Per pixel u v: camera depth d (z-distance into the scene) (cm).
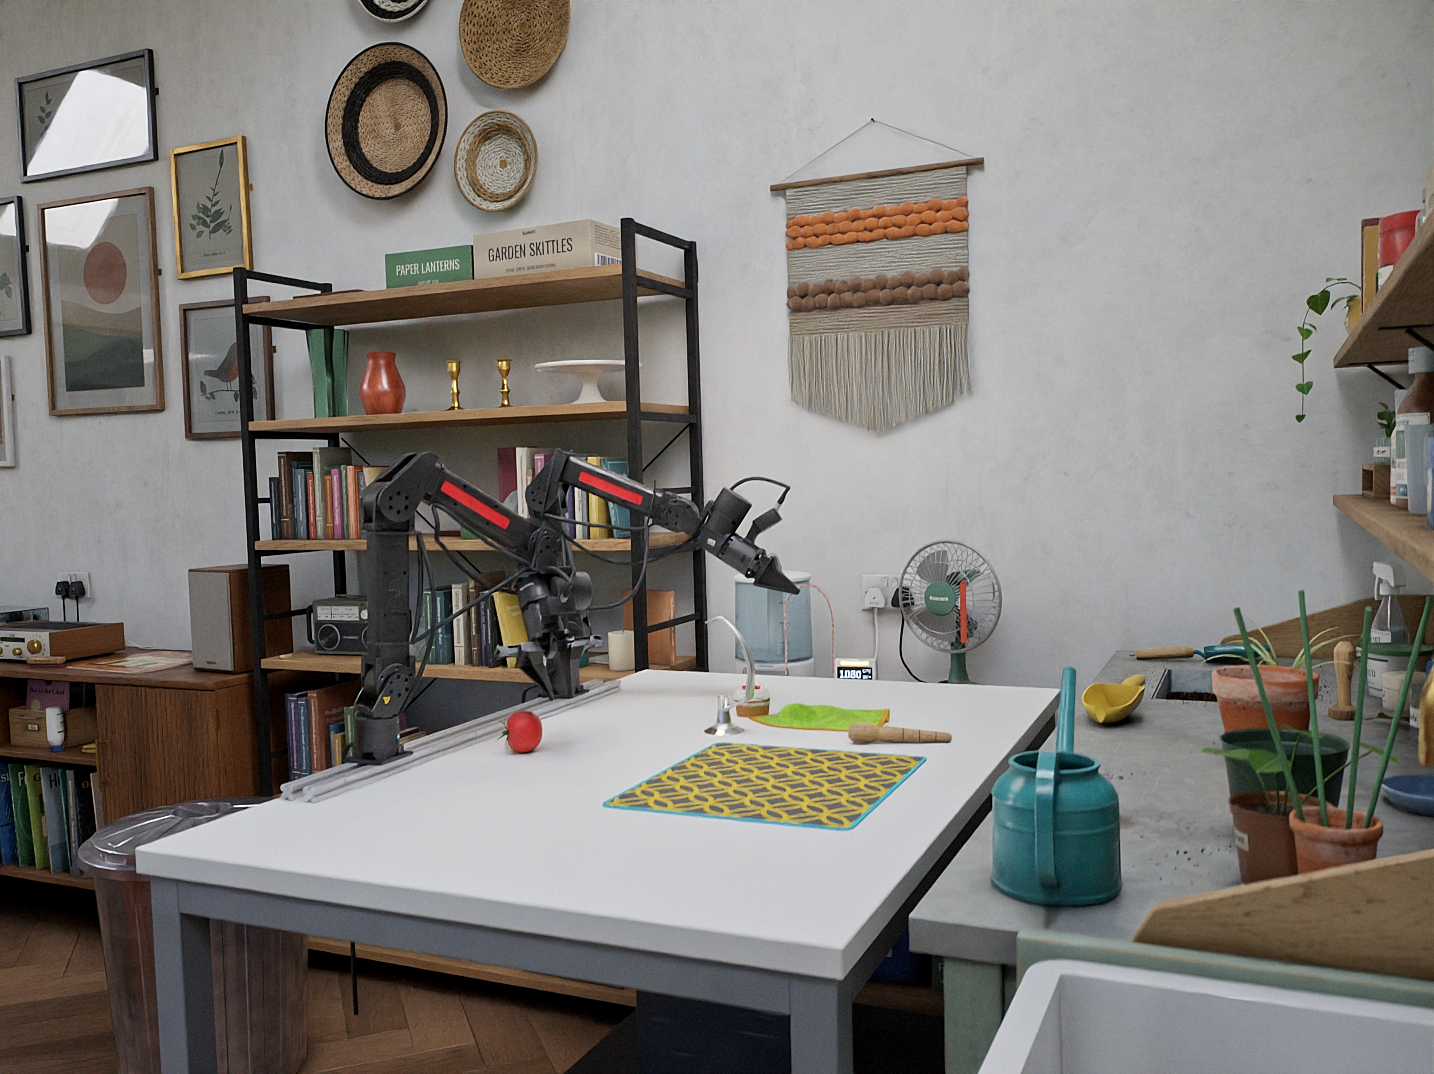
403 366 348.5
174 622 393.1
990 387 280.0
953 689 230.2
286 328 365.5
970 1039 114.0
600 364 288.1
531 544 188.0
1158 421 265.4
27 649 363.0
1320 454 252.8
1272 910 101.6
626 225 273.7
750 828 144.8
